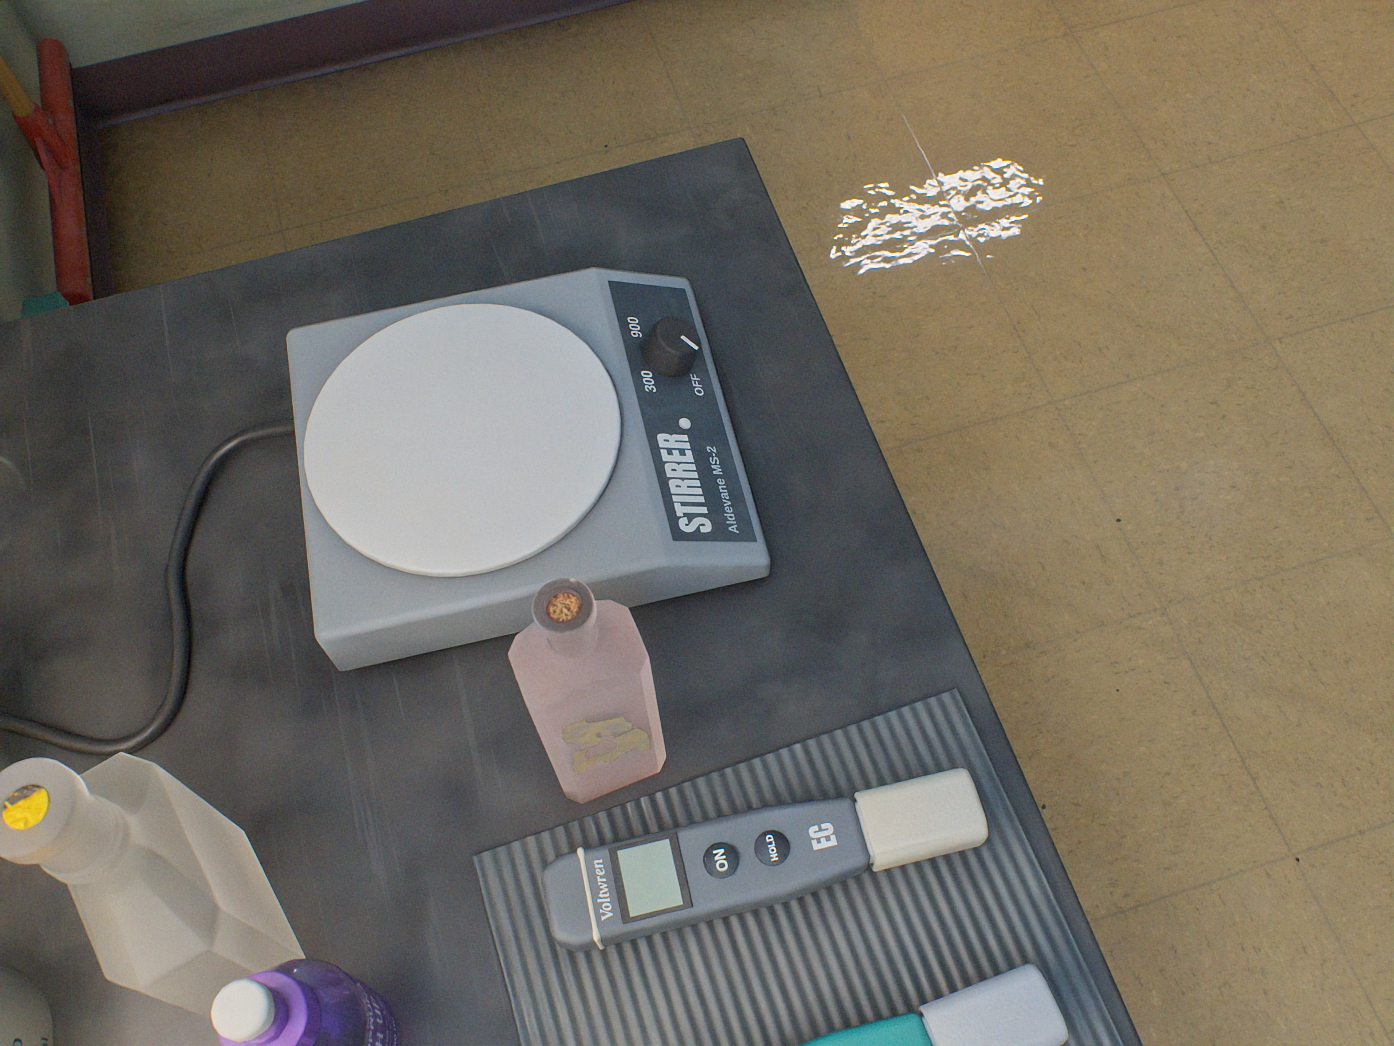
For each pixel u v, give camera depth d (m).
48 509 0.602
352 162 1.915
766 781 0.526
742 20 2.028
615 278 0.605
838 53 1.987
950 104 1.928
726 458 0.572
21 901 0.517
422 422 0.558
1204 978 1.336
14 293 1.465
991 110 1.920
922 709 0.539
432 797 0.531
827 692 0.547
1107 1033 0.477
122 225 1.872
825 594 0.568
